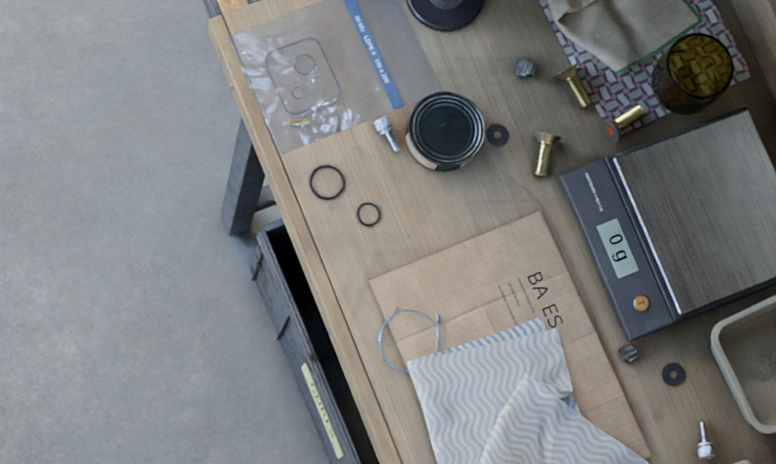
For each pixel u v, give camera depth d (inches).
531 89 77.84
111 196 113.30
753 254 74.94
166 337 111.71
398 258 76.43
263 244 102.01
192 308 112.05
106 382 111.17
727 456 75.00
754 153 75.75
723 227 75.14
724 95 77.89
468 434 74.80
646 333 75.03
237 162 97.83
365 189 76.96
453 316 75.81
